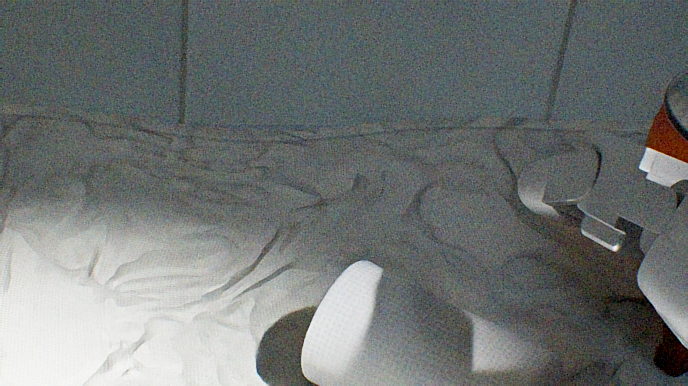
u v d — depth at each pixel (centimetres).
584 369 51.7
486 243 56.8
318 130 61.7
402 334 46.1
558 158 40.0
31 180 57.1
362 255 55.5
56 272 53.0
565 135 63.2
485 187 59.6
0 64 73.2
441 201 58.6
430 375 45.4
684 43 77.8
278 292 53.3
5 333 50.2
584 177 38.2
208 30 73.5
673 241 32.6
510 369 45.0
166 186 57.6
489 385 44.8
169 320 51.6
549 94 78.7
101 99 75.3
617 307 54.5
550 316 53.8
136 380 49.1
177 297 52.6
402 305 46.8
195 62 74.6
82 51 73.4
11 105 61.0
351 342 46.5
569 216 40.4
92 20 72.3
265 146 60.4
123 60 74.0
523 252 56.5
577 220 40.4
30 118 60.4
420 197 58.7
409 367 45.7
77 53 73.4
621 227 35.9
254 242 55.4
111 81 74.7
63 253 53.8
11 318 50.9
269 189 58.1
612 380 51.4
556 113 79.5
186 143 60.0
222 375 49.7
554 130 63.4
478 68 77.1
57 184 57.1
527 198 41.7
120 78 74.6
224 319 51.9
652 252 33.3
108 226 55.3
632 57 77.9
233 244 55.2
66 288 52.4
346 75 76.3
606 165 37.3
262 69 75.4
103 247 54.3
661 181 35.3
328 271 54.5
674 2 76.1
